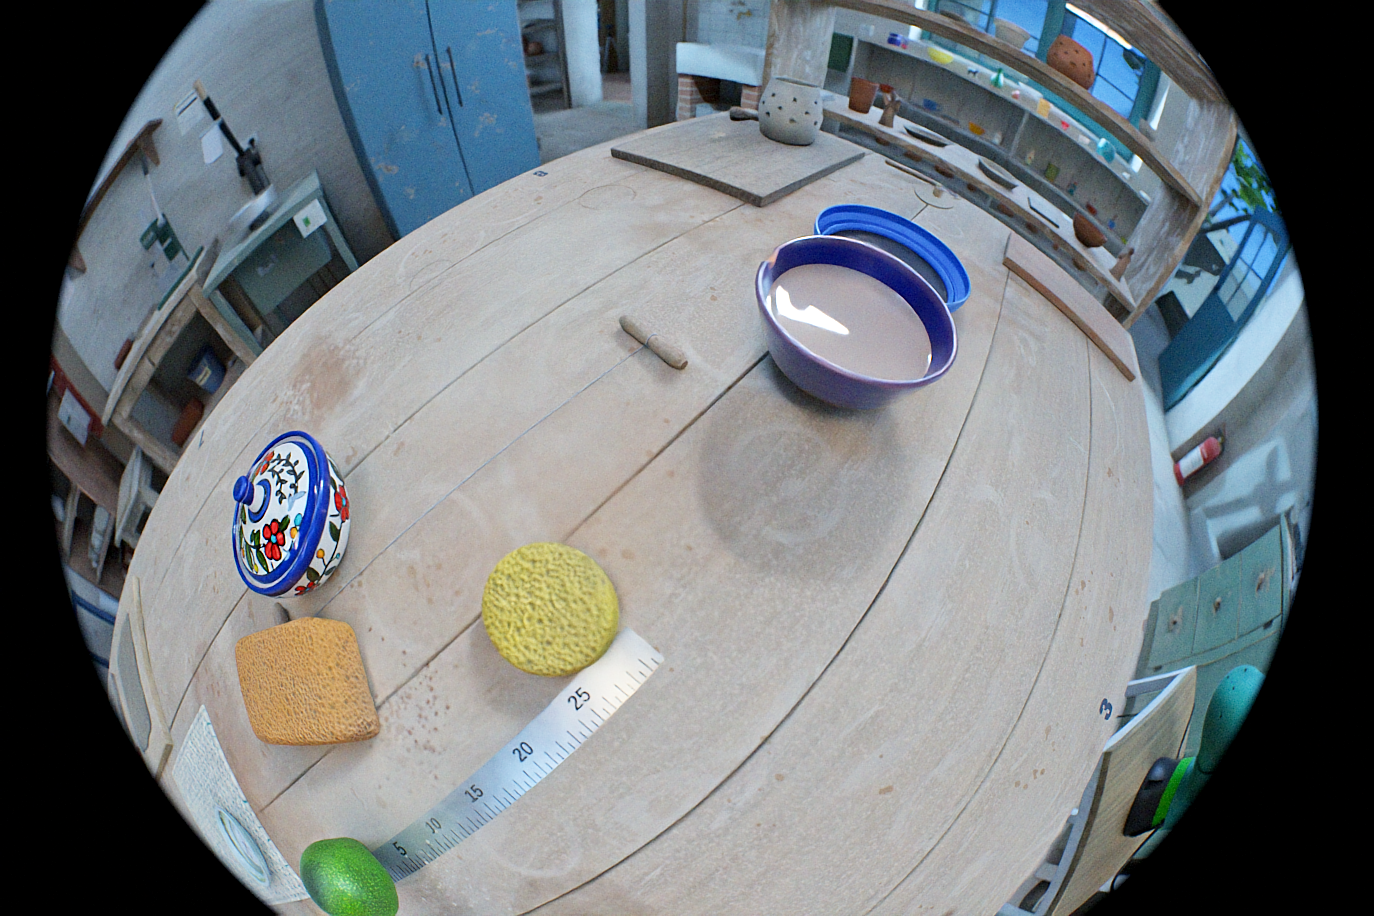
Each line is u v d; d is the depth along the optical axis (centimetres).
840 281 26.9
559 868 10.9
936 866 9.1
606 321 31.2
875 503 23.4
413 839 9.9
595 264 35.4
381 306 33.4
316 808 8.4
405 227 130.1
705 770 15.2
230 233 81.5
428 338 30.5
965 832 10.3
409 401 26.9
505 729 15.8
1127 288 41.8
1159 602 61.9
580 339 30.2
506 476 23.9
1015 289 38.5
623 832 12.9
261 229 66.2
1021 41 27.4
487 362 28.9
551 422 26.1
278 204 78.6
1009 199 51.0
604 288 33.5
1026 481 24.0
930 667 17.6
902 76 130.8
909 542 22.2
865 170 53.7
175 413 80.7
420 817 11.2
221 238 77.7
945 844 10.1
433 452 24.6
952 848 9.7
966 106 118.6
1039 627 17.7
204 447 23.1
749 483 24.1
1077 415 27.7
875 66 136.2
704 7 162.0
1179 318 176.4
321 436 24.9
